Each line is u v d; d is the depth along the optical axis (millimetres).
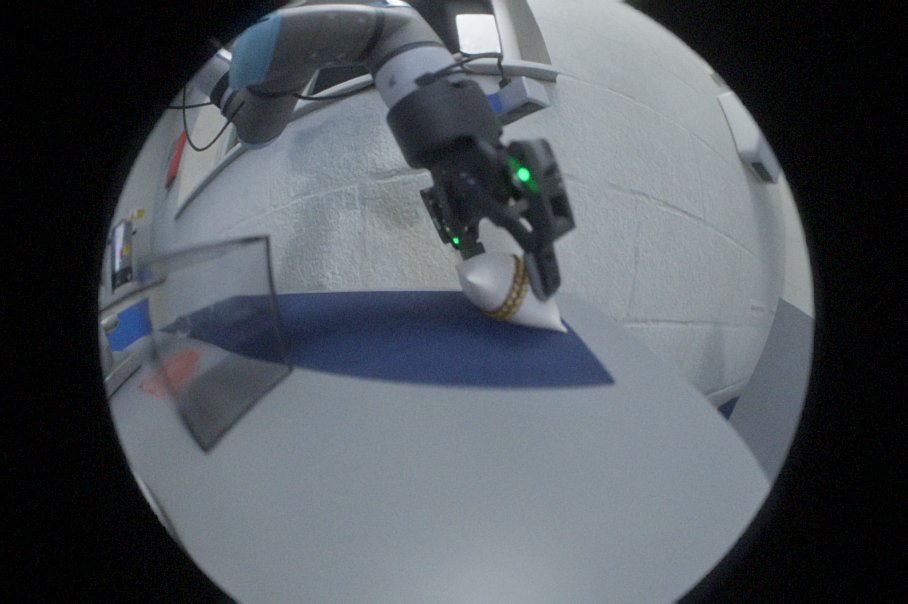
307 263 357
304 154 286
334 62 64
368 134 274
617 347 134
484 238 320
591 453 60
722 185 185
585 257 310
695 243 260
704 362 335
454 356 130
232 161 281
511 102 118
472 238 206
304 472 51
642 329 334
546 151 93
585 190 276
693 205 235
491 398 95
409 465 62
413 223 321
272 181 305
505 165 119
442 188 151
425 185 301
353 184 306
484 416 85
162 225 354
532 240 126
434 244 329
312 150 284
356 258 346
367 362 122
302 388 95
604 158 250
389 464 61
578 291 329
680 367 347
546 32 147
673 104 148
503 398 95
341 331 164
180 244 376
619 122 216
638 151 230
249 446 53
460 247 204
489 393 99
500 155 109
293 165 294
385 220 323
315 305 238
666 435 56
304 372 109
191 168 312
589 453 60
